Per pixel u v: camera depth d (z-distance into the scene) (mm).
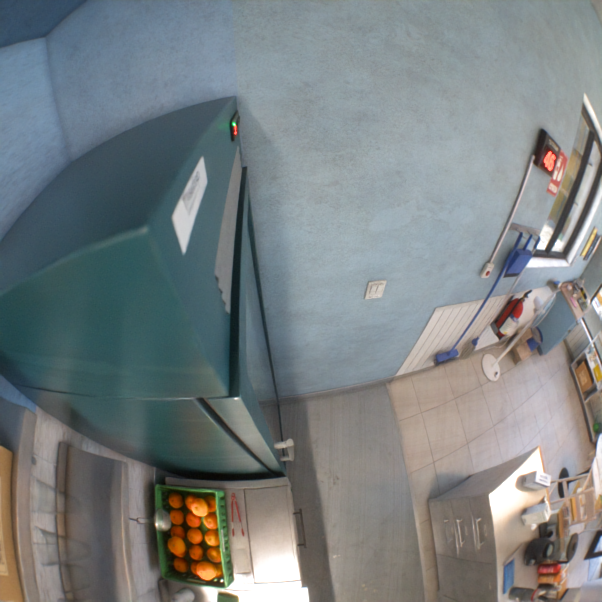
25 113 168
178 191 143
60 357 169
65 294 116
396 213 830
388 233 897
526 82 304
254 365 507
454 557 793
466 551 708
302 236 870
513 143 540
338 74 468
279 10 317
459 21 252
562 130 361
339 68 454
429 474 1522
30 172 270
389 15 310
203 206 210
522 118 437
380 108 542
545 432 1371
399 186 746
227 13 303
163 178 136
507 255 1056
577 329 1673
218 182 282
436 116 539
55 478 290
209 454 526
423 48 370
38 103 202
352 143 629
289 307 1142
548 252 1217
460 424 1731
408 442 1721
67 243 105
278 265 954
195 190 182
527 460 708
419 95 494
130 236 103
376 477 1583
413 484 1499
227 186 353
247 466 735
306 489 1571
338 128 592
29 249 118
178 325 159
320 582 1090
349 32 369
